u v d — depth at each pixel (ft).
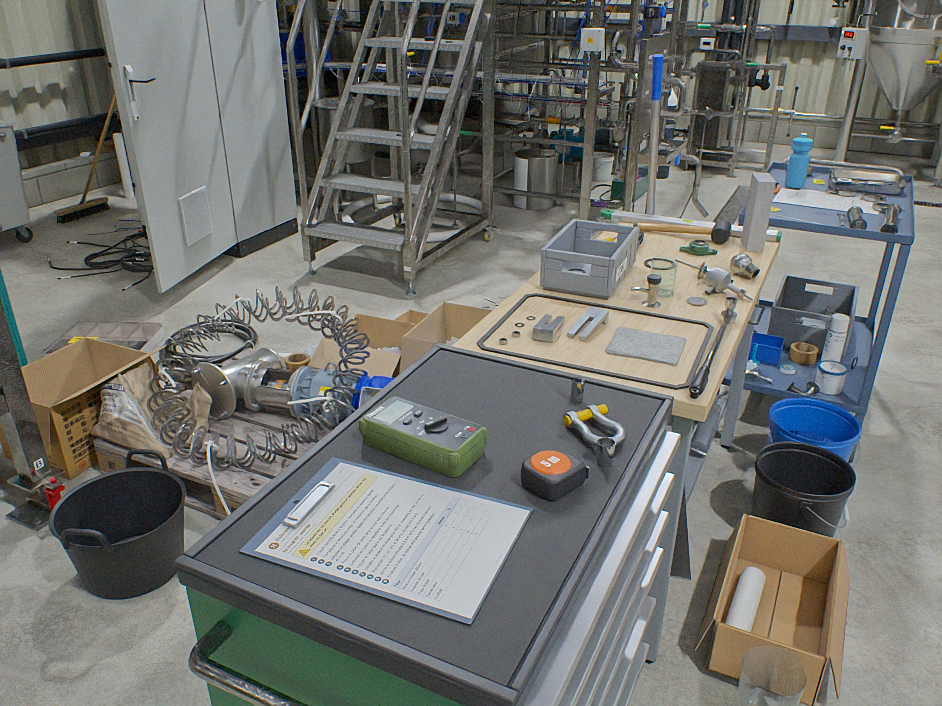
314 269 14.855
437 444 3.703
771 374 9.749
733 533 7.484
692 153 22.211
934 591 7.338
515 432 4.074
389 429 3.832
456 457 3.650
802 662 6.035
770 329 10.377
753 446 9.506
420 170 18.124
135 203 18.798
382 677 2.894
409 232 13.249
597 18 13.798
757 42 24.264
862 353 10.268
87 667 6.543
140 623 6.975
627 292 7.020
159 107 12.311
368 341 8.943
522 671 2.697
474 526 3.385
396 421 3.884
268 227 15.918
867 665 6.571
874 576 7.515
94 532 6.638
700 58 25.132
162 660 6.609
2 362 7.491
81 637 6.831
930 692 6.331
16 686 6.372
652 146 8.389
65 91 19.162
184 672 6.499
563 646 2.994
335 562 3.183
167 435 8.549
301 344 11.987
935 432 9.791
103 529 7.783
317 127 16.669
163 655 6.656
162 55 12.253
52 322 12.695
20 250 15.792
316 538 3.314
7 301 9.622
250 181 15.164
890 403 10.425
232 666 3.361
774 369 9.868
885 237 8.040
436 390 4.467
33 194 18.424
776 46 24.143
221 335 12.268
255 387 8.995
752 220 7.852
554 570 3.159
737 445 9.525
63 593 7.302
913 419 10.065
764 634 6.830
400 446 3.824
